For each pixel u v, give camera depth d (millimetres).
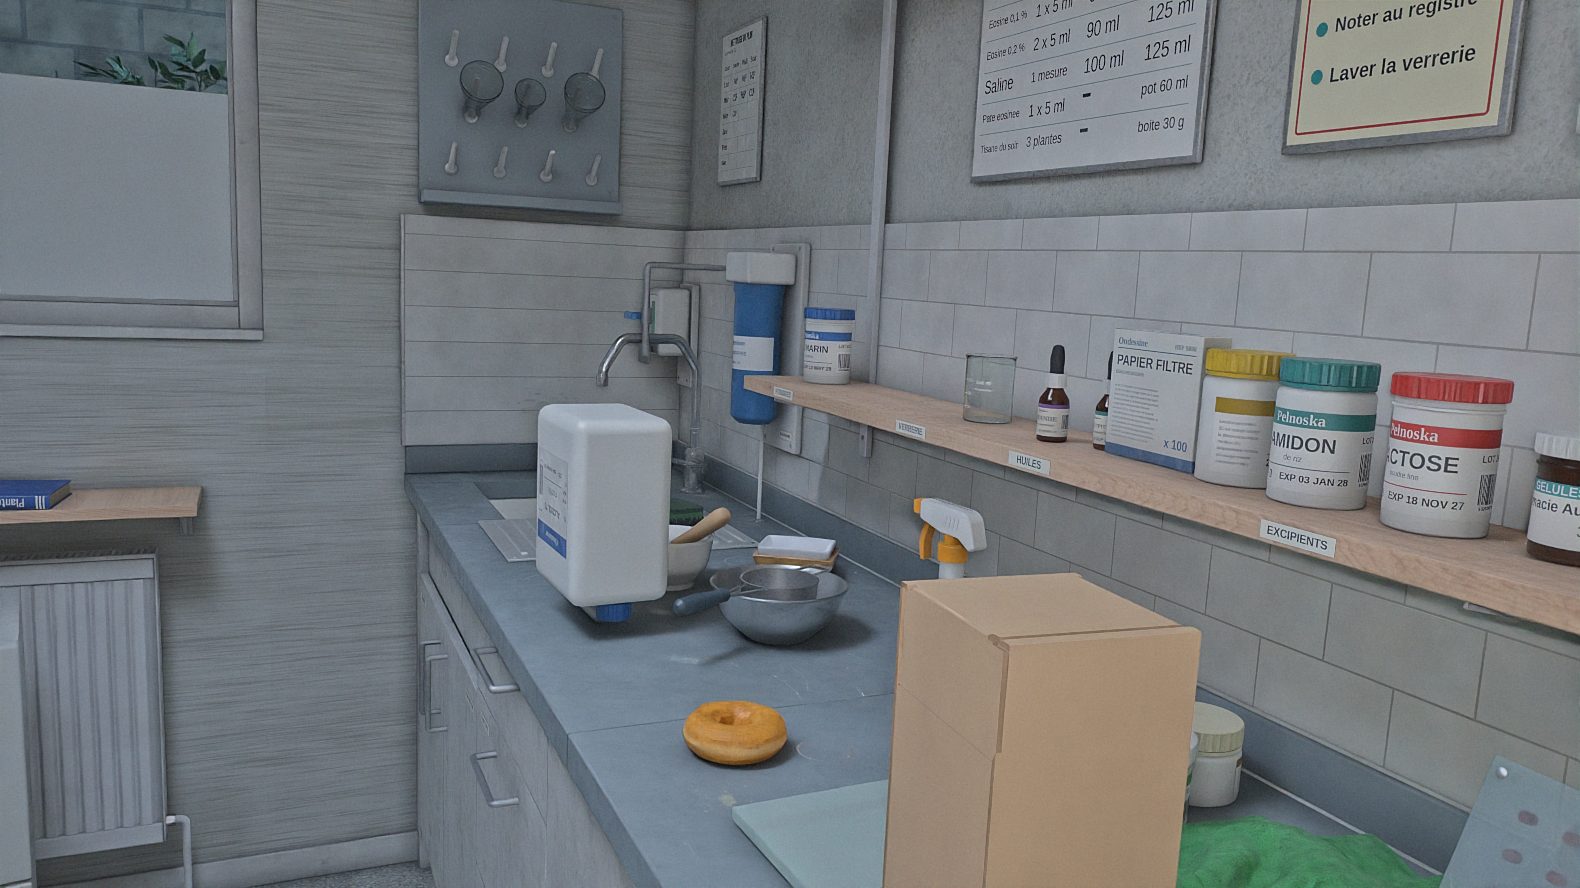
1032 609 605
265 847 2511
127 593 2245
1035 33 1457
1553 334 877
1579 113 550
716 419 2511
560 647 1422
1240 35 1166
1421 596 982
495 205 2444
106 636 2238
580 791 1119
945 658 601
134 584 2244
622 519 1427
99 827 2289
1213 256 1189
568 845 1283
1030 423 1413
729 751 1091
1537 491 788
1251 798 1090
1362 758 1036
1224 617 1185
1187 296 1224
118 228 2269
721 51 2474
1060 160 1416
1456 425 829
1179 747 589
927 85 1714
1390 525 868
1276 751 1114
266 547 2418
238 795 2471
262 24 2267
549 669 1344
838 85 1978
